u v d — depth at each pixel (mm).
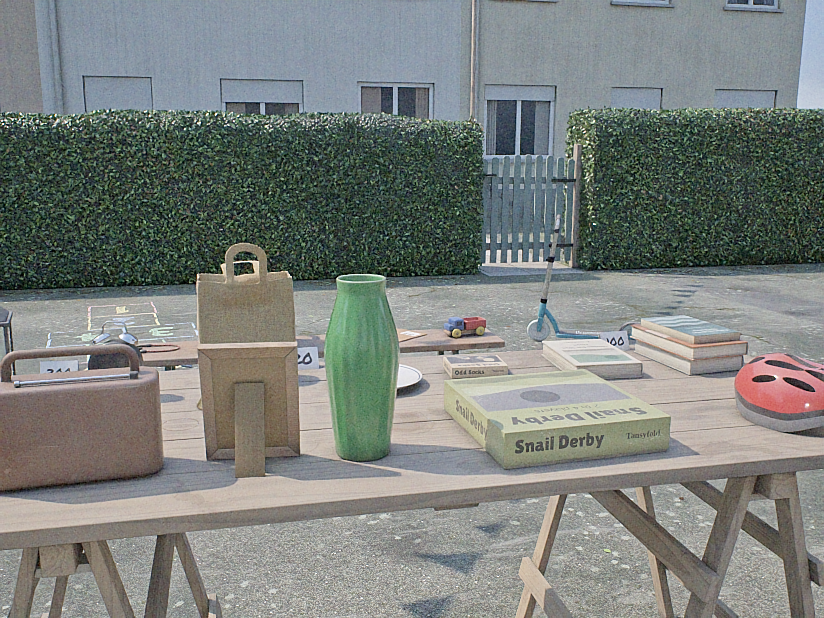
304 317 5865
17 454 1150
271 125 7123
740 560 2445
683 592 2269
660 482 1261
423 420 1477
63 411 1158
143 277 7128
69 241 6903
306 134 7191
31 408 1144
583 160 8051
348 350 1234
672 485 2984
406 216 7529
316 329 5485
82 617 2139
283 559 2442
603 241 8024
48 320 5736
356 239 7464
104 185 6884
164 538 1498
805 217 8513
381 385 1253
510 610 2178
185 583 2306
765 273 7971
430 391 1652
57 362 1698
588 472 1244
